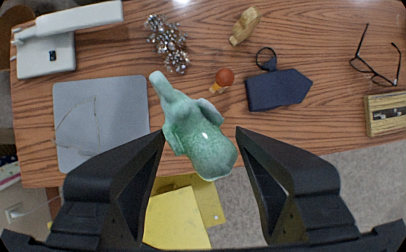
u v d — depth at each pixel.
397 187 1.221
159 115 0.437
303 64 0.447
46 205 1.021
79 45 0.428
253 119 0.445
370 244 0.055
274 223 0.098
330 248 0.056
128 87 0.430
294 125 0.449
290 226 0.073
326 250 0.056
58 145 0.391
